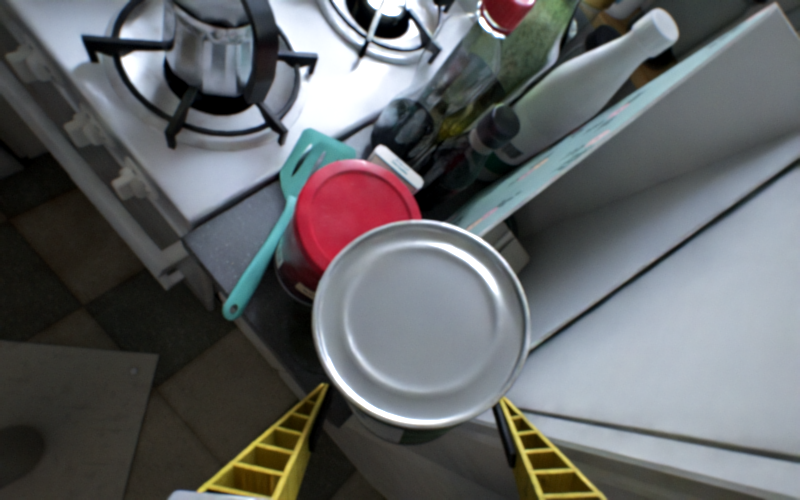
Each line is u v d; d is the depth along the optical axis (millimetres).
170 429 1079
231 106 524
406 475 556
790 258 189
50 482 947
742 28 248
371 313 135
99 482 984
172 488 1050
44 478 945
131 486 1017
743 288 193
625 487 162
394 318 134
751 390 146
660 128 333
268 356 994
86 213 1119
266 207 410
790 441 124
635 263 267
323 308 135
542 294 327
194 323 1164
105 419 1018
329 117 452
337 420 388
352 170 303
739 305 185
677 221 277
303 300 391
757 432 133
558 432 196
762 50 263
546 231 472
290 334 389
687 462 141
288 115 428
